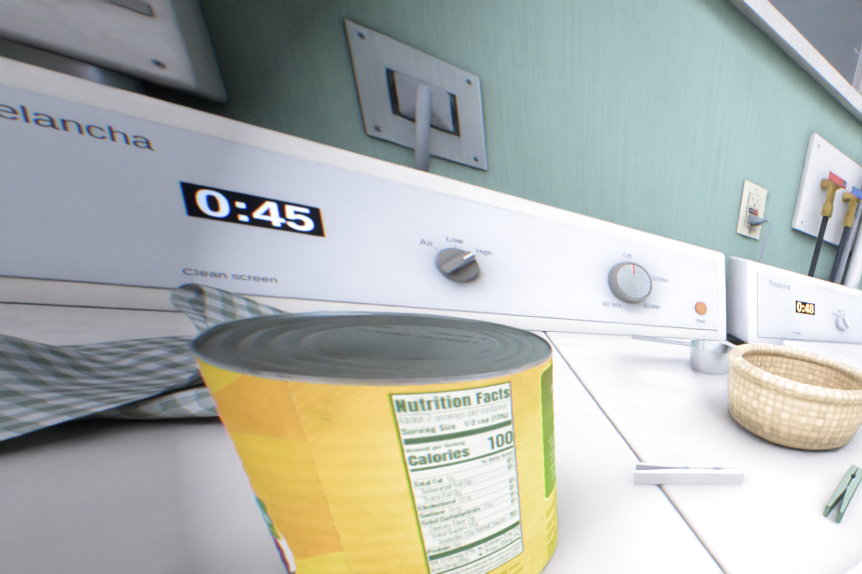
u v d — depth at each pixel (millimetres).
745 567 180
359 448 89
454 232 398
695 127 665
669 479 227
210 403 179
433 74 435
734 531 202
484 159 494
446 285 398
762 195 817
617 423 287
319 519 93
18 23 257
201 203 289
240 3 344
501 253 430
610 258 520
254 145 305
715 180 733
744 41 661
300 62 377
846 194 962
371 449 90
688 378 429
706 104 662
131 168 268
